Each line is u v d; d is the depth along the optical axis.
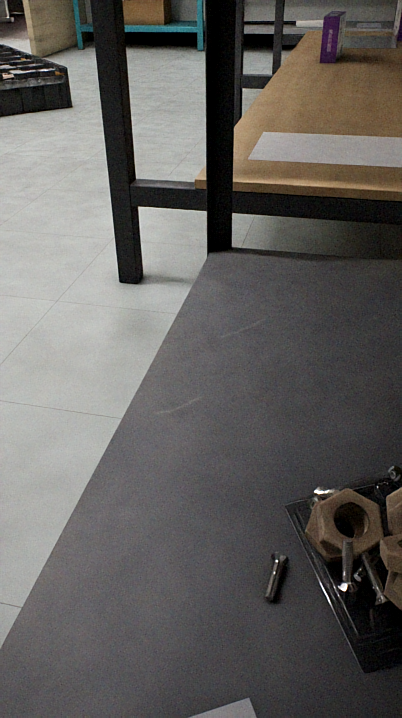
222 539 0.486
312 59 2.108
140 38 4.371
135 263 1.141
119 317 1.063
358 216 0.987
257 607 0.435
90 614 0.433
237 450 0.573
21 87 2.404
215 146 0.886
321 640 0.414
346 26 3.725
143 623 0.426
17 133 2.181
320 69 1.928
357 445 0.576
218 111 0.856
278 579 0.446
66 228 1.413
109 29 0.915
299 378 0.668
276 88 1.674
